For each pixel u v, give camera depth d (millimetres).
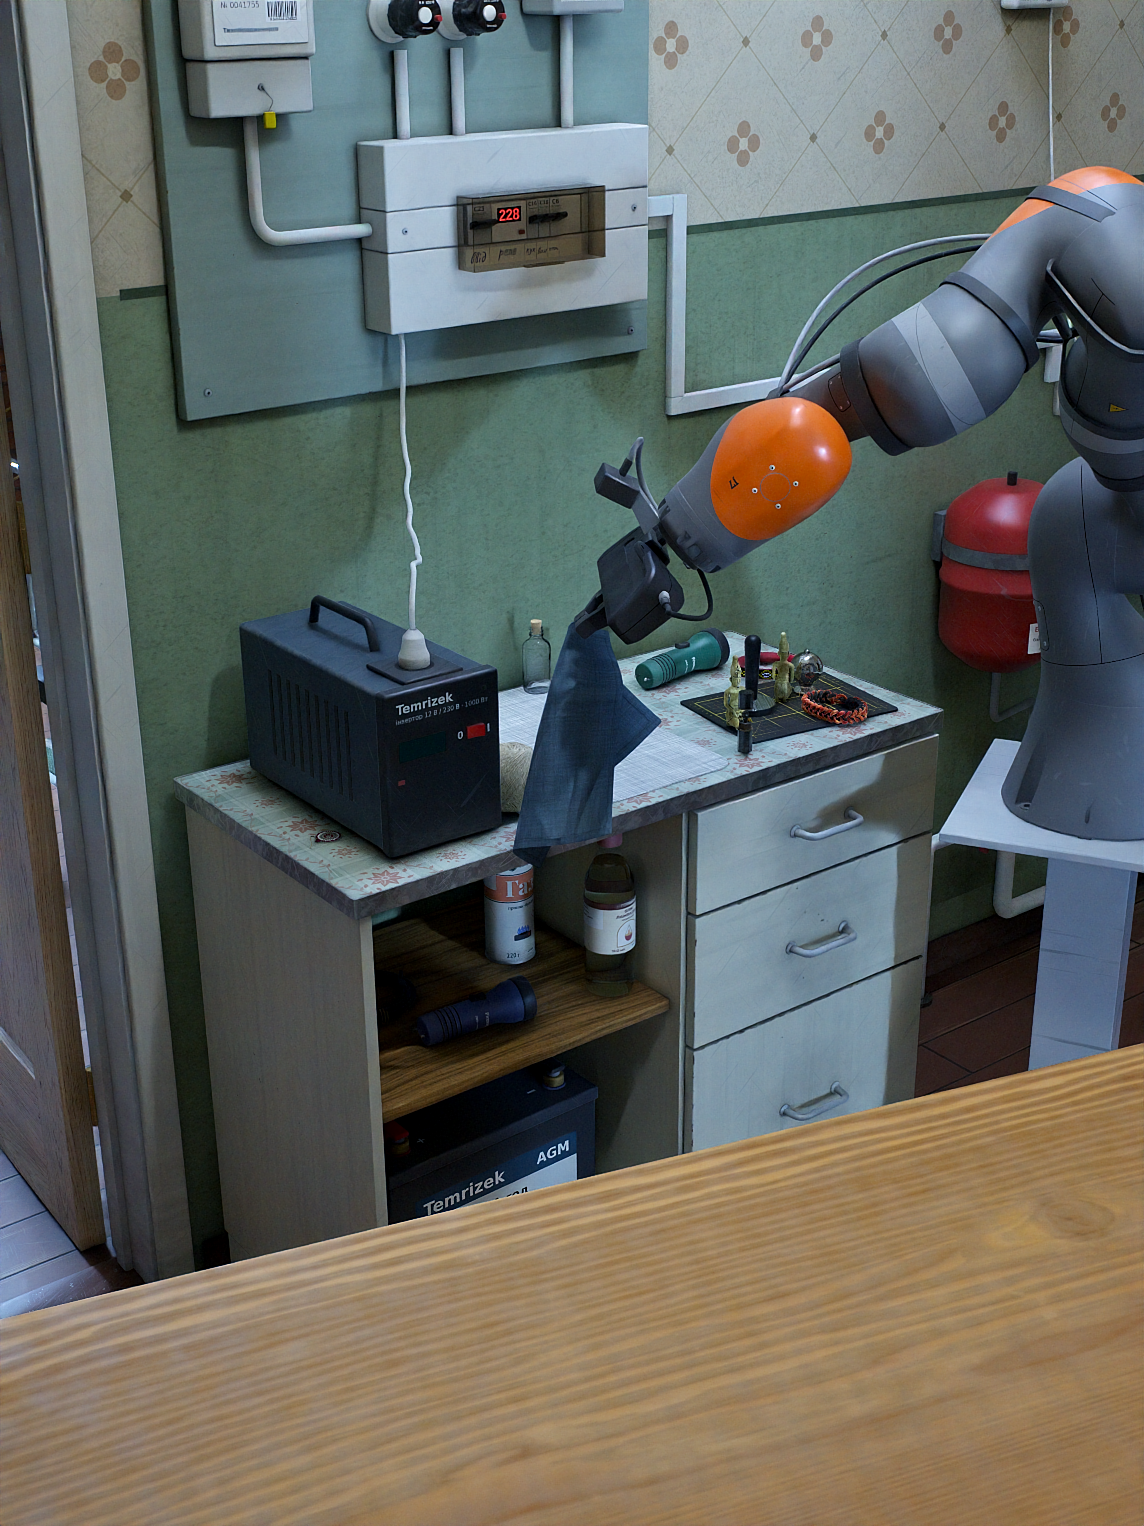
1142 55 3141
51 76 2090
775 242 2794
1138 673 2289
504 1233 1325
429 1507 1092
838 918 2610
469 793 2232
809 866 2542
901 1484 1104
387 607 2581
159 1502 1098
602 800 2173
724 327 2785
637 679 2717
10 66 2095
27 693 2465
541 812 2132
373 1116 2243
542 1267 1290
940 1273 1279
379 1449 1134
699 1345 1216
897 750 2577
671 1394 1175
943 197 2968
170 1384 1188
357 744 2196
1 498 2366
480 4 2275
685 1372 1193
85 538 2276
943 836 2353
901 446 2014
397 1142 2455
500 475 2626
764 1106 2637
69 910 3797
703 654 2749
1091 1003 2482
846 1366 1196
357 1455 1130
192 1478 1115
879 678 3218
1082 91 3082
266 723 2370
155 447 2310
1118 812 2316
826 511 3023
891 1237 1315
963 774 3430
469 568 2643
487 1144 2505
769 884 2505
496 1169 2532
